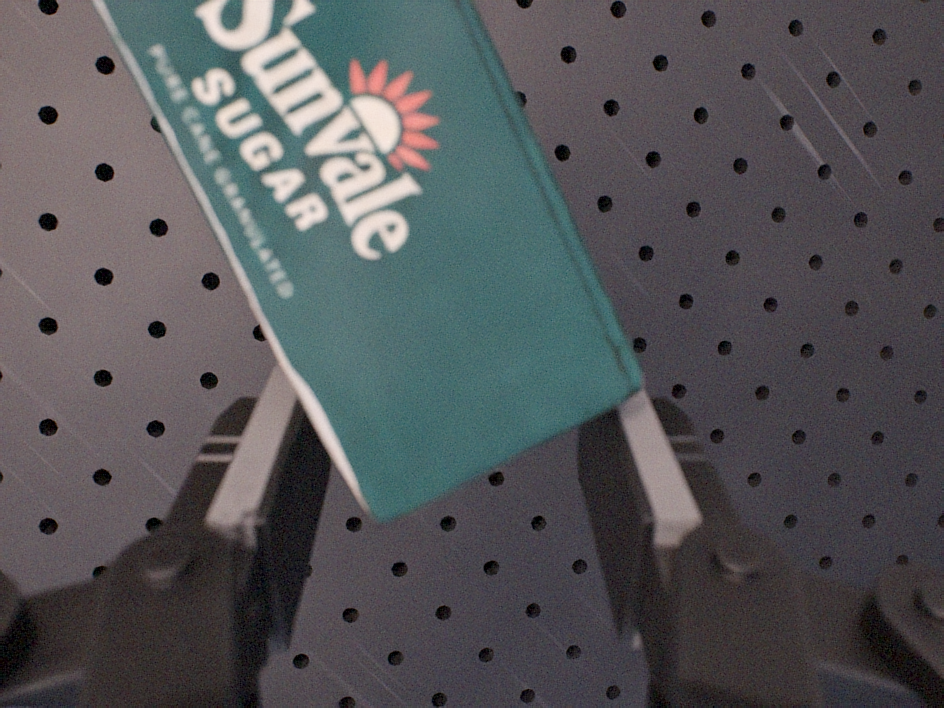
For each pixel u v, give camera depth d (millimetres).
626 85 261
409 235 81
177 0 75
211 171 78
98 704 57
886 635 66
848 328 283
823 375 283
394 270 81
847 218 278
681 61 263
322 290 80
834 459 288
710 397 277
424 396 83
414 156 80
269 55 77
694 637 63
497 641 274
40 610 70
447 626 271
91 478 247
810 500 288
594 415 86
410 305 82
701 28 263
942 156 282
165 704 57
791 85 270
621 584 88
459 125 80
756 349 278
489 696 276
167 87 76
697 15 262
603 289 86
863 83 274
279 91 77
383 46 78
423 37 79
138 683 58
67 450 245
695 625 65
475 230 82
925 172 281
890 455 291
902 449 292
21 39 230
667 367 273
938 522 303
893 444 291
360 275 80
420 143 80
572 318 85
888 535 295
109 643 62
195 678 59
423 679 271
